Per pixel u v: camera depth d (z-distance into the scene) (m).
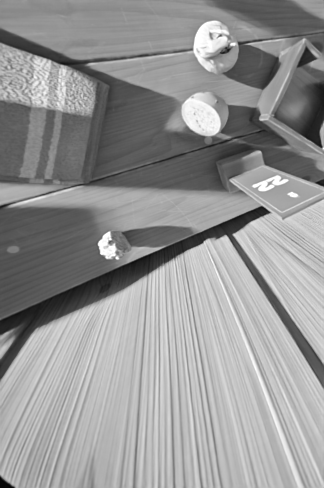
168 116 0.292
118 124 0.270
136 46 0.259
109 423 0.183
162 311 0.270
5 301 0.271
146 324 0.258
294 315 0.226
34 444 0.185
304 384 0.168
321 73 0.378
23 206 0.253
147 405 0.186
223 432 0.160
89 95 0.234
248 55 0.317
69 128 0.235
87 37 0.240
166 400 0.186
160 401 0.186
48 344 0.269
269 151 0.373
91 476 0.160
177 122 0.299
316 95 0.376
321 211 0.402
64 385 0.220
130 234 0.310
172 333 0.239
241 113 0.335
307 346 0.196
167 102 0.287
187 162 0.319
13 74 0.207
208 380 0.190
